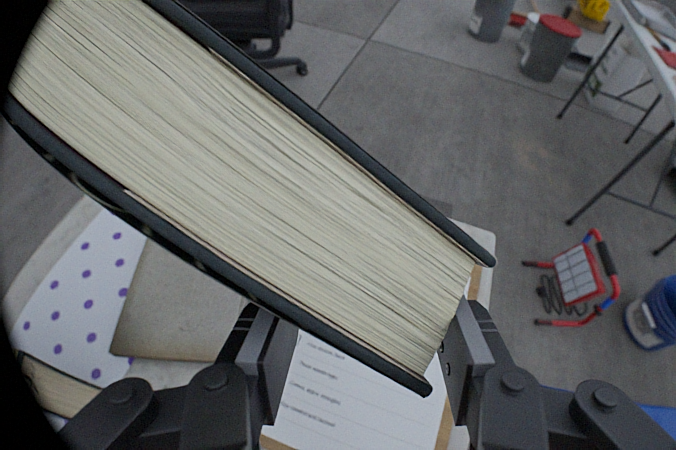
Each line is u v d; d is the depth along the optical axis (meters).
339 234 0.082
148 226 0.069
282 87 0.075
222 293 0.383
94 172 0.065
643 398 1.087
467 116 1.928
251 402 0.070
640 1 1.524
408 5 2.794
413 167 1.620
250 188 0.076
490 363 0.075
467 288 0.441
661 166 1.948
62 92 0.064
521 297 1.279
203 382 0.065
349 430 0.327
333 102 1.836
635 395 1.092
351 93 1.908
